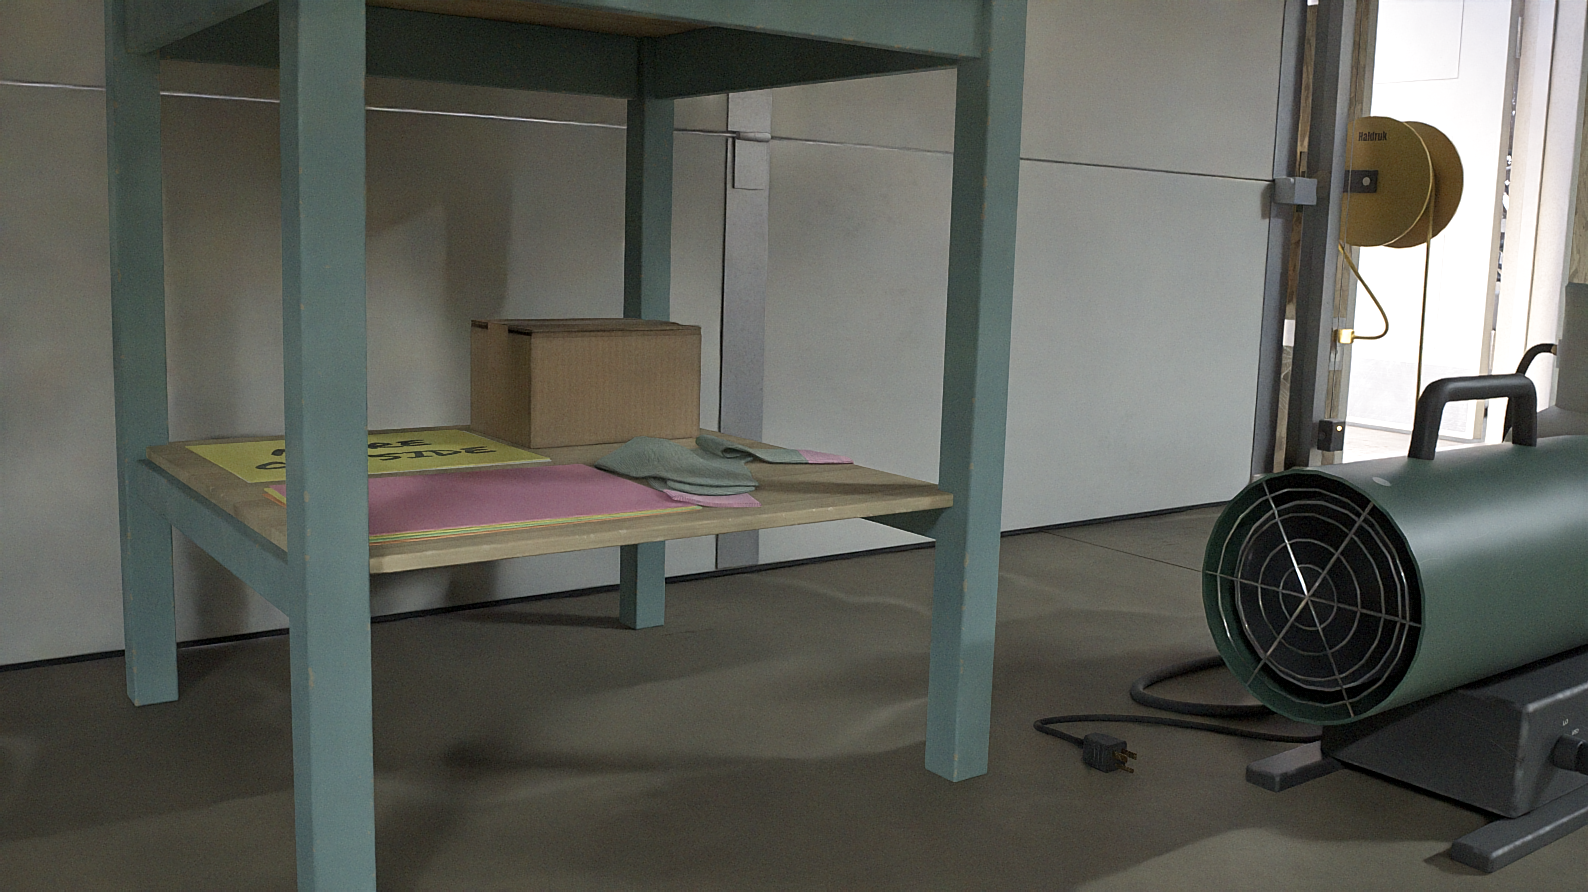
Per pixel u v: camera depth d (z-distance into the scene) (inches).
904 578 79.14
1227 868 43.04
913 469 84.85
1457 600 40.59
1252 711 57.04
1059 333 90.81
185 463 49.44
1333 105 102.94
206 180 58.88
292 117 33.48
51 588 57.33
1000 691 59.69
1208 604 45.80
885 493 48.11
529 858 42.30
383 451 53.01
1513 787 45.25
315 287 33.86
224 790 46.40
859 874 42.00
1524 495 44.86
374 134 62.88
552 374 55.16
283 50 33.79
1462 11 141.20
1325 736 50.88
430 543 38.31
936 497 48.03
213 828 43.43
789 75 55.53
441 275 65.66
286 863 41.27
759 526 43.74
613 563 73.29
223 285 59.87
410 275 64.77
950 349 48.17
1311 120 102.97
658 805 46.62
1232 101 98.14
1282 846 44.74
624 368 57.04
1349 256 114.21
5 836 42.10
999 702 58.25
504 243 67.32
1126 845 44.56
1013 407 89.20
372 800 36.50
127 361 52.09
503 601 70.02
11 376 55.42
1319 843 45.02
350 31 33.51
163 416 53.12
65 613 57.78
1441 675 41.61
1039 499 91.75
